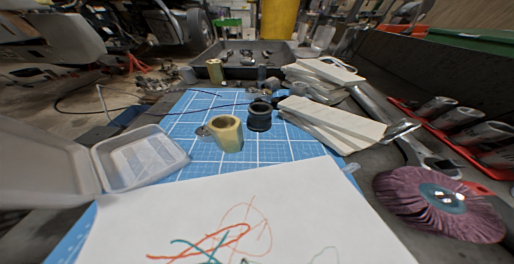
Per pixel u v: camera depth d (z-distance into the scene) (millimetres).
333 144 173
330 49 644
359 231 119
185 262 104
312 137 205
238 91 316
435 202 117
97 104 1769
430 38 1277
